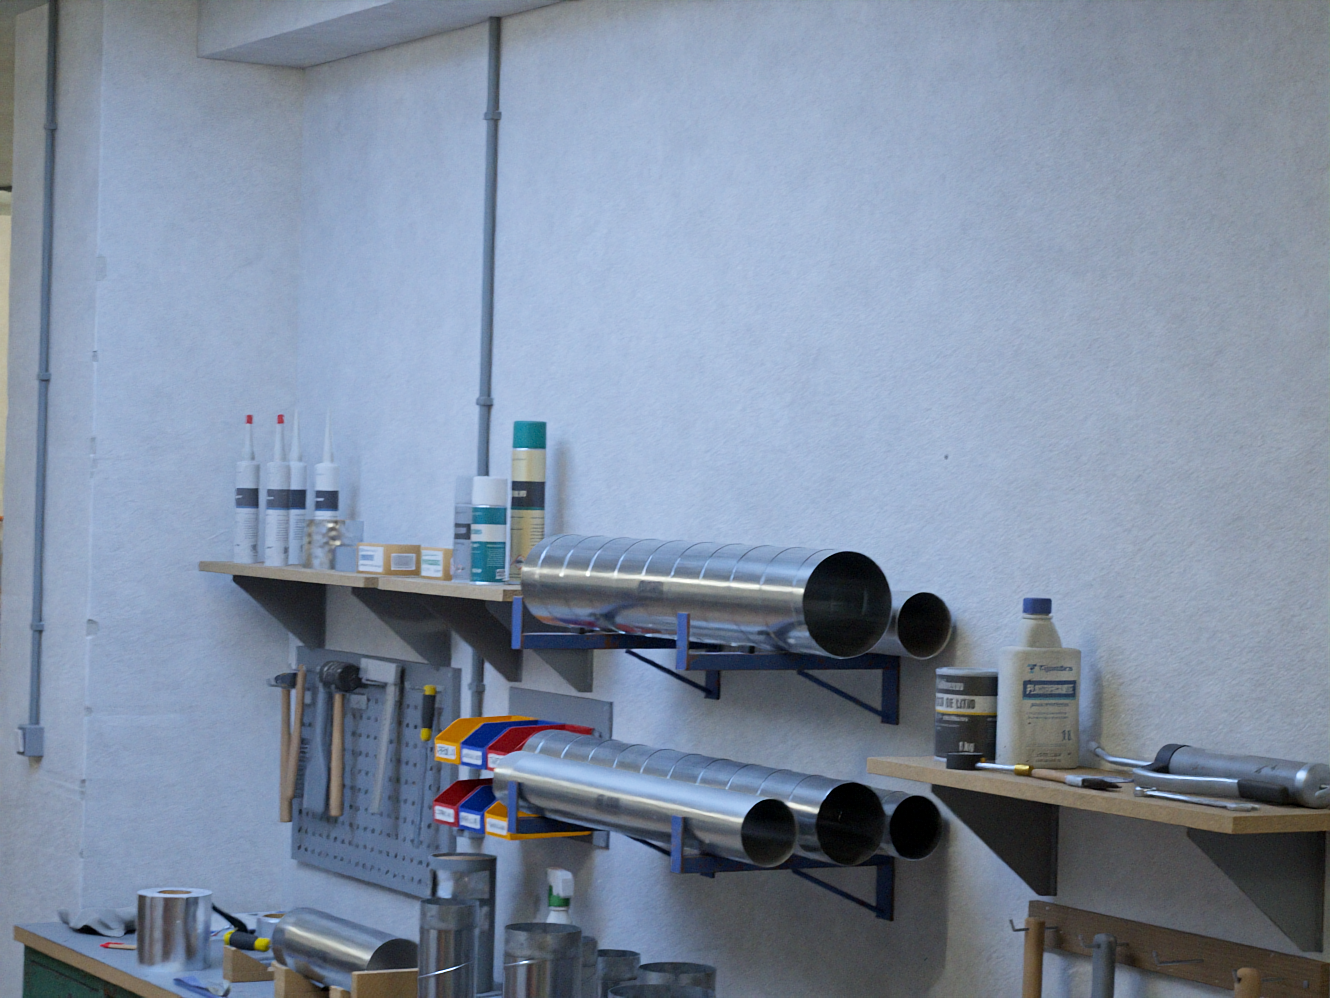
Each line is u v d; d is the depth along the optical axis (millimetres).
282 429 6551
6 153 10406
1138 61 4370
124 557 6749
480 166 6161
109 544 6732
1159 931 4257
